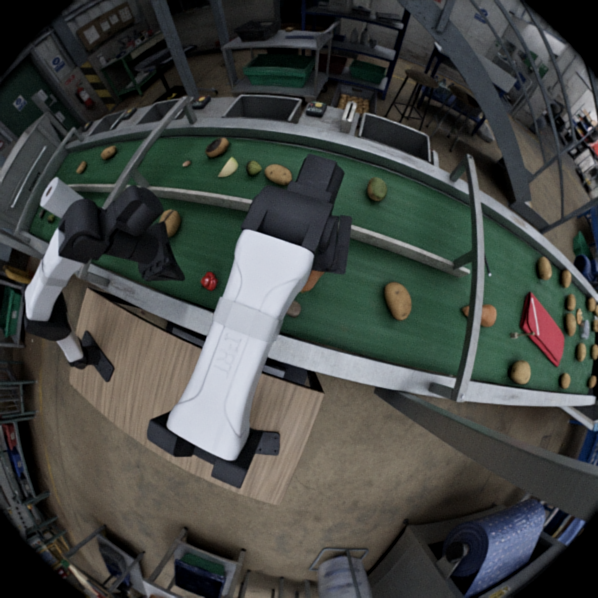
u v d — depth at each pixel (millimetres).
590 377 465
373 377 495
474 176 464
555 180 1783
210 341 165
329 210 192
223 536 1063
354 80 1709
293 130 629
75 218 192
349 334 563
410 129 641
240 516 1122
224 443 144
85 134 730
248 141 680
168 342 567
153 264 363
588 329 496
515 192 1375
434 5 322
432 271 593
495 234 621
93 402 522
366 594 503
